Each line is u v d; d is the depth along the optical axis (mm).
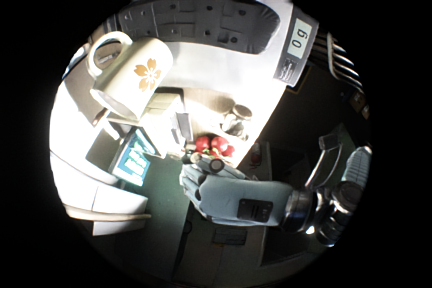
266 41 95
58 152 124
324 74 610
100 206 173
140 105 133
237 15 67
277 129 1503
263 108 283
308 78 748
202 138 417
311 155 1551
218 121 366
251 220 108
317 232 58
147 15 66
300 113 1145
